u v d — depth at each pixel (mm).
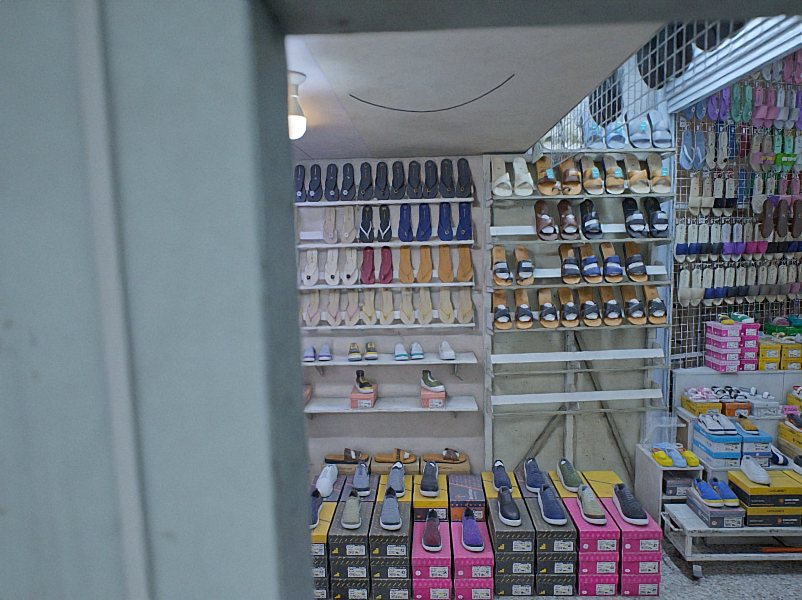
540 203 3027
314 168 3152
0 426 505
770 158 3376
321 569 2586
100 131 455
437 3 497
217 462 500
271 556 509
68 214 478
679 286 3308
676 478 2976
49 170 474
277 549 503
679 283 3309
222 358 487
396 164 3138
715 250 3316
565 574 2575
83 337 491
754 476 2687
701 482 2788
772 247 3445
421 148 2858
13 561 521
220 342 486
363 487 2927
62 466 507
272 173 502
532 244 3148
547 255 3161
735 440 2881
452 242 3084
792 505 2643
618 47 1418
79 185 474
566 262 2972
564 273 2967
